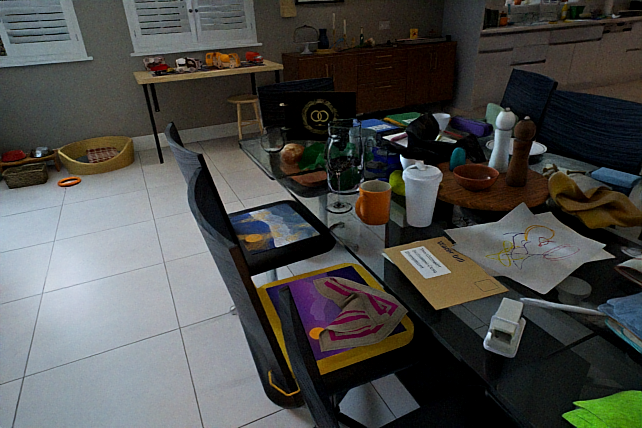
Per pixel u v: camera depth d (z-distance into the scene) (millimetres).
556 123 1812
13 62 3567
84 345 1793
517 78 2320
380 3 4732
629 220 1003
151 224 2780
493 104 2316
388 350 1065
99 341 1811
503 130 1204
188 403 1507
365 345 1057
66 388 1591
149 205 3053
